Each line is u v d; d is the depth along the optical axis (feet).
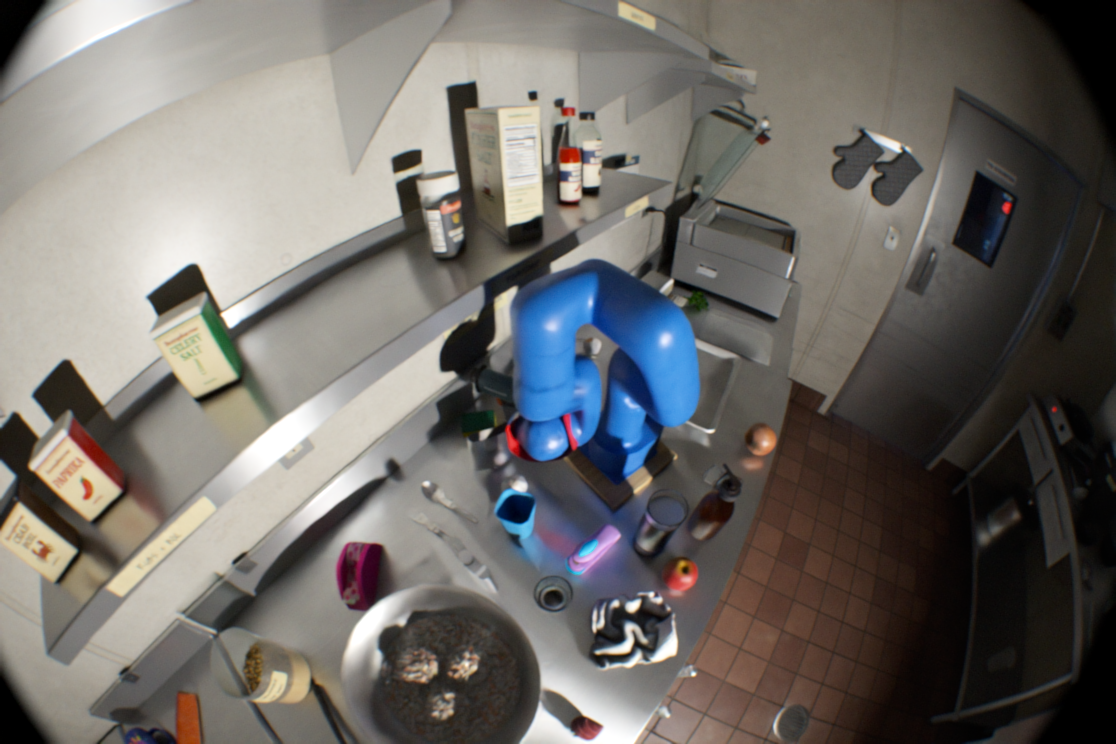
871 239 4.113
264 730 1.053
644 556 2.035
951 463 4.422
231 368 1.022
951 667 2.033
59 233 0.449
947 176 2.697
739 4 3.165
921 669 2.318
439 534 2.182
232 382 1.048
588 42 1.693
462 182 2.055
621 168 3.480
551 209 2.121
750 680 3.178
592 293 1.365
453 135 1.830
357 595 1.705
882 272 4.235
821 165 4.060
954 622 2.575
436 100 1.620
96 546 0.503
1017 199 1.834
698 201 4.378
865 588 3.683
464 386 2.848
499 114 1.302
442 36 1.242
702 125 4.917
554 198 2.298
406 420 2.471
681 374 1.372
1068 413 1.615
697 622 1.690
